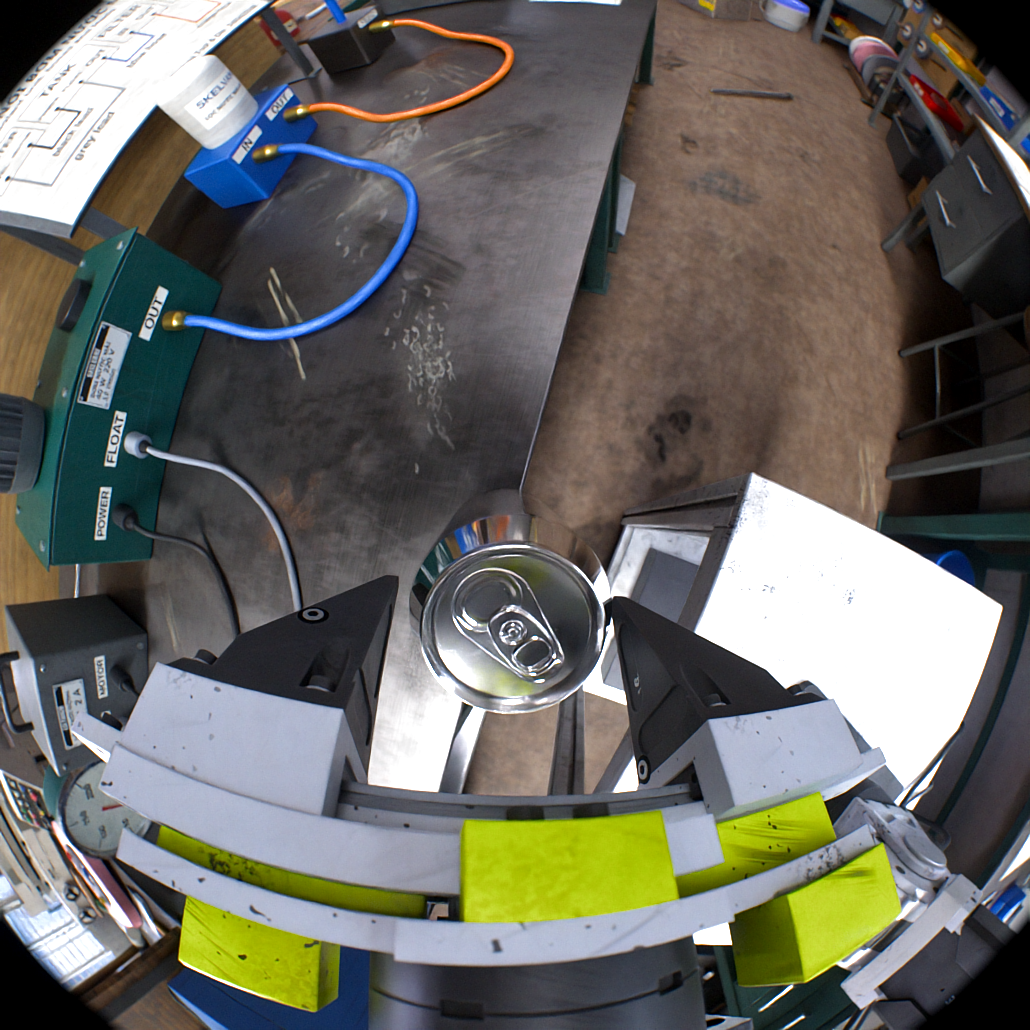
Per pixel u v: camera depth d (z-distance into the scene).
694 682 0.094
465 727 1.001
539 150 0.280
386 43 0.312
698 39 1.030
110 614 0.316
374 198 0.302
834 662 0.244
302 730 0.059
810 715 0.075
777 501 0.257
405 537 0.285
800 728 0.072
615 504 1.066
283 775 0.052
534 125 0.282
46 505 0.200
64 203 0.152
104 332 0.211
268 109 0.245
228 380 0.317
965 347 0.862
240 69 0.324
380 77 0.316
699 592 0.290
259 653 0.076
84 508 0.236
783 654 0.252
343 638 0.089
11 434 0.162
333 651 0.085
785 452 0.997
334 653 0.085
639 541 0.909
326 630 0.091
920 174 0.826
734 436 1.021
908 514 0.920
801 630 0.250
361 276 0.299
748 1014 0.378
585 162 0.274
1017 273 0.362
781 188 0.994
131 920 0.297
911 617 0.232
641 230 1.070
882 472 0.941
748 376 1.017
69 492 0.216
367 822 0.056
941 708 0.219
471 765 1.102
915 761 0.220
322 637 0.087
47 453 0.202
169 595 0.324
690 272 1.046
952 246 0.531
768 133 0.994
